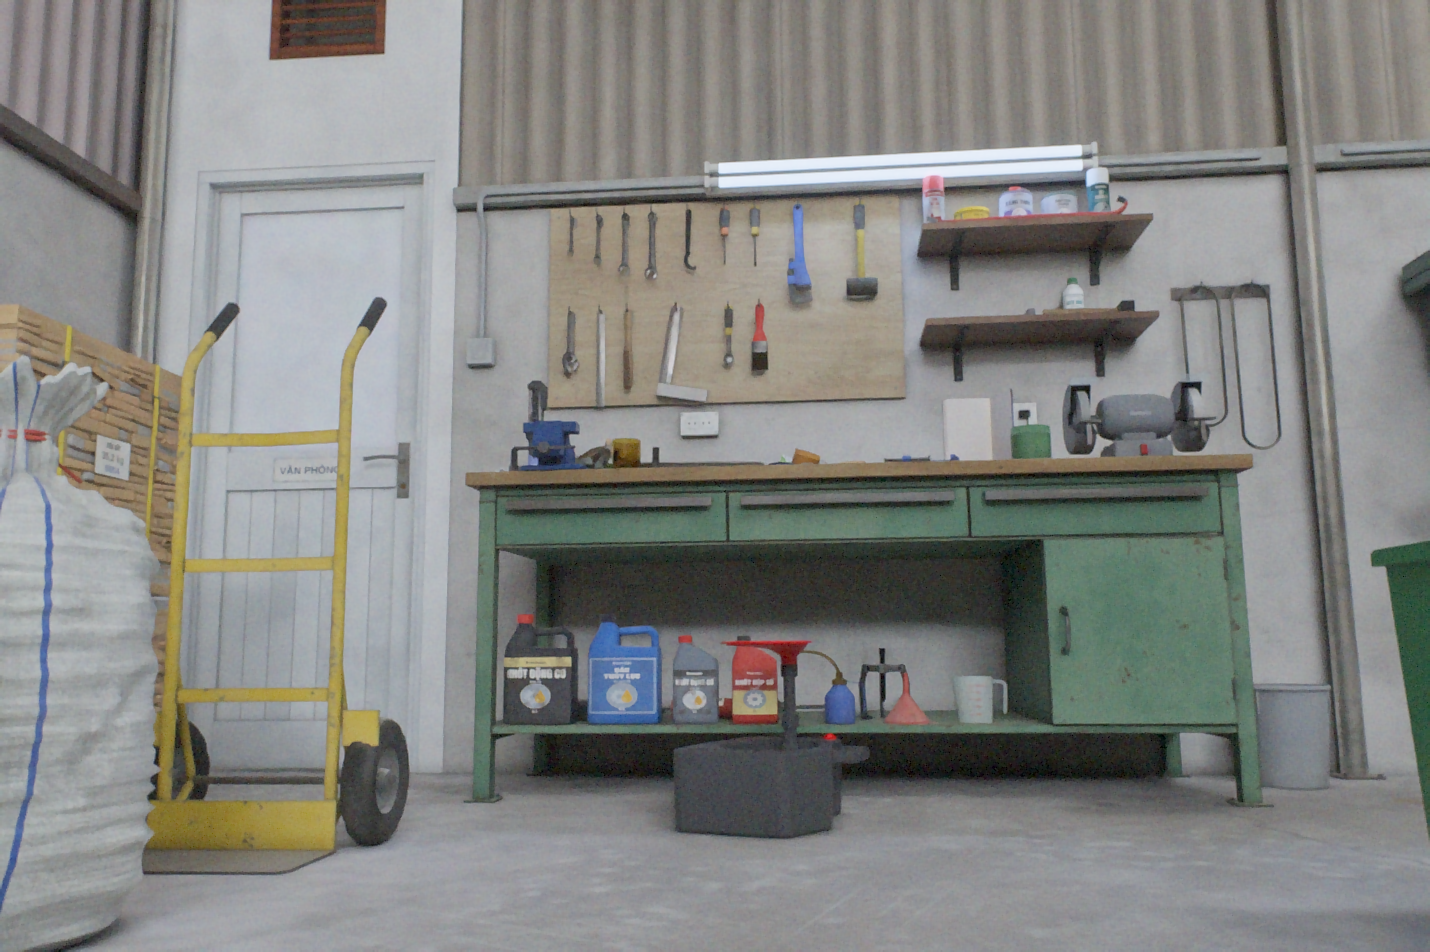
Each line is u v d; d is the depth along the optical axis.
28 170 3.354
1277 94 3.624
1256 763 2.695
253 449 3.840
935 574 3.491
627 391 3.647
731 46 3.830
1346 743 3.232
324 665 3.706
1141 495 2.773
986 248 3.567
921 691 3.446
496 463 3.675
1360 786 3.037
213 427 3.845
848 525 2.865
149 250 3.804
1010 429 2.912
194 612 3.742
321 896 1.778
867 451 3.565
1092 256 3.579
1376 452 3.418
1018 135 3.691
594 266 3.717
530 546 2.942
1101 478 2.833
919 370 3.586
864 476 2.854
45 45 3.482
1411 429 3.418
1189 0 3.680
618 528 2.920
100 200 3.684
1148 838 2.242
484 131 3.872
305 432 2.301
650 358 3.655
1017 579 3.175
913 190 3.698
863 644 3.482
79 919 1.468
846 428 3.582
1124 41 3.702
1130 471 2.809
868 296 3.615
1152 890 1.770
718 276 3.672
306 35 3.959
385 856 2.116
